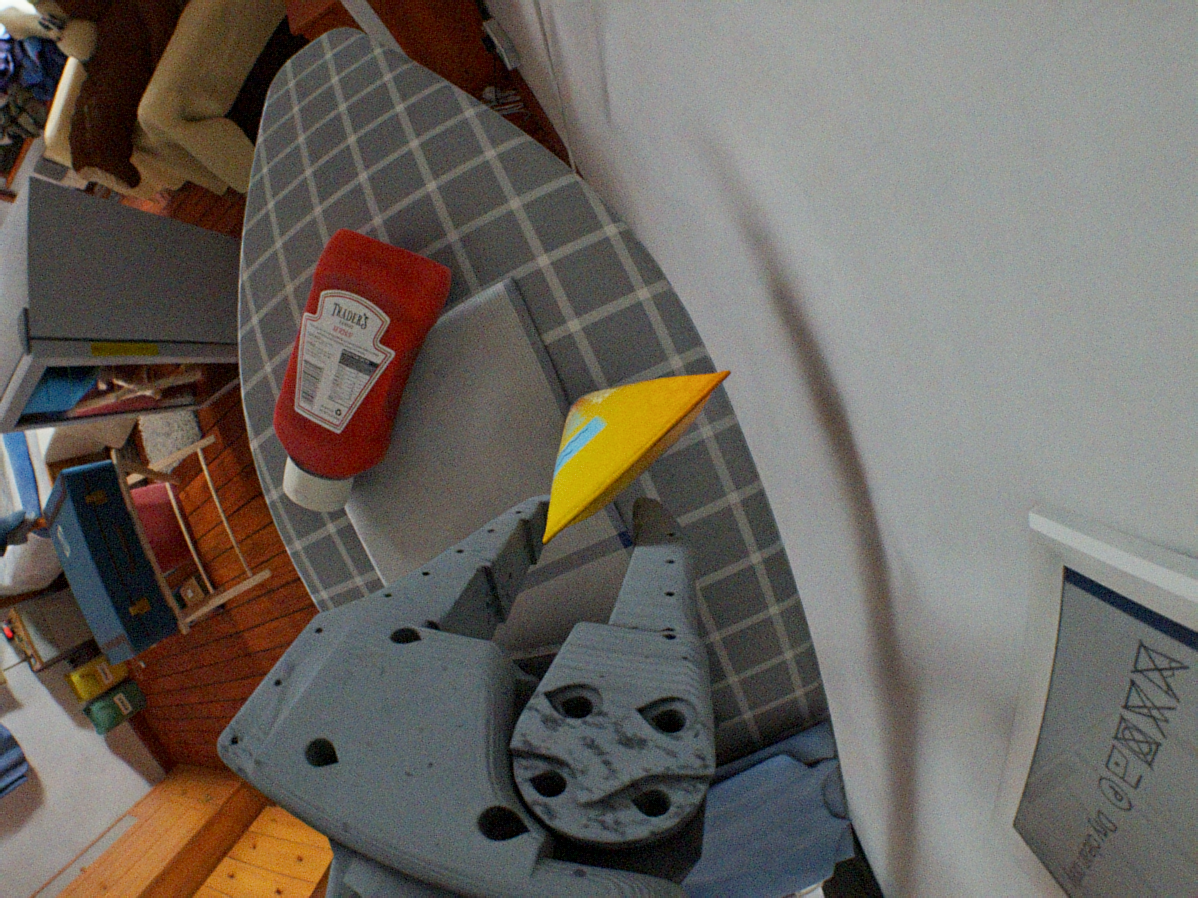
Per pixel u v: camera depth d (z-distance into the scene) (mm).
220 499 1278
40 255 337
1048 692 92
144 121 511
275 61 733
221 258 929
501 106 1036
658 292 250
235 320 990
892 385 192
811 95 129
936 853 217
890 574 270
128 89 517
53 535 609
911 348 162
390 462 272
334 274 200
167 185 961
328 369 214
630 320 253
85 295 452
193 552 1223
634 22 216
